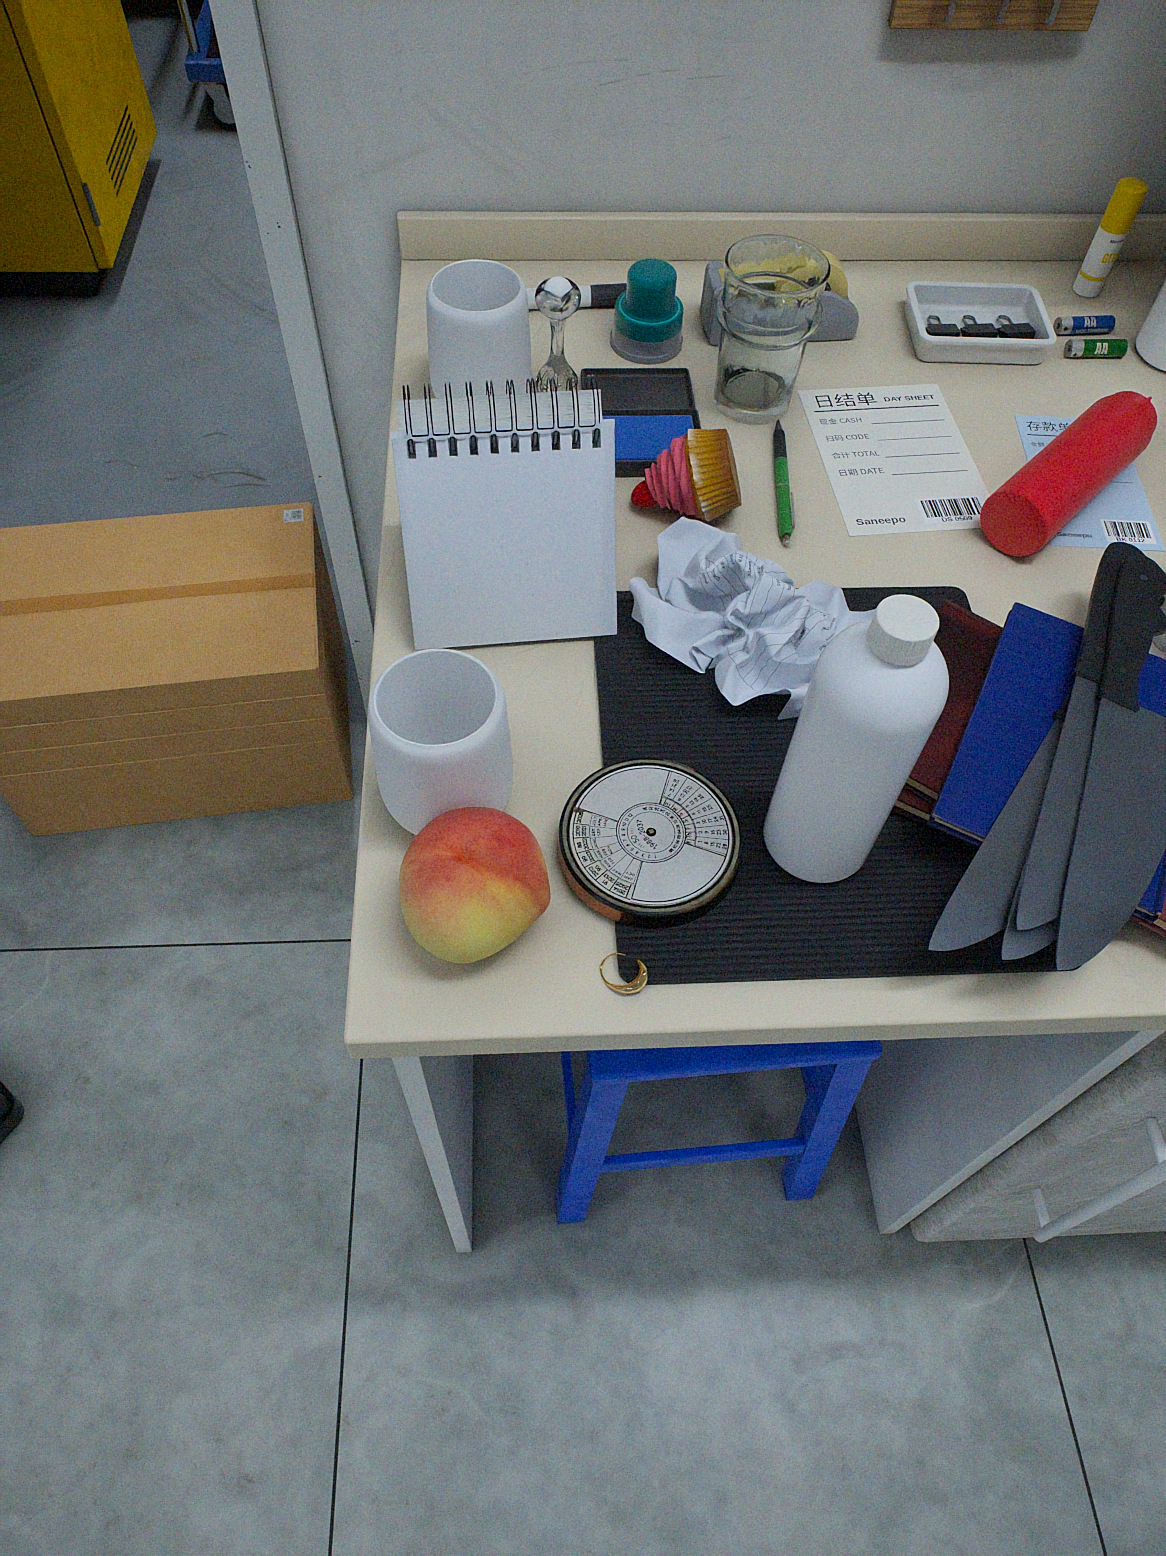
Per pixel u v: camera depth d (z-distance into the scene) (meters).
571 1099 1.171
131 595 1.408
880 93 0.898
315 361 1.069
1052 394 0.905
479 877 0.558
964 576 0.785
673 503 0.784
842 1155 1.340
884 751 0.518
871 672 0.497
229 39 0.833
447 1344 1.213
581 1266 1.261
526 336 0.814
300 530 1.484
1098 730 0.629
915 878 0.640
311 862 1.546
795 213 0.975
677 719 0.700
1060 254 1.010
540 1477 1.146
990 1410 1.192
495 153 0.924
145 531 1.475
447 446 0.663
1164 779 0.619
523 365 0.826
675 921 0.613
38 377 2.124
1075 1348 1.229
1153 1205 1.124
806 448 0.858
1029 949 0.560
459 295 0.829
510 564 0.704
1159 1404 1.200
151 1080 1.367
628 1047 0.606
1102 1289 1.264
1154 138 0.939
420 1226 1.280
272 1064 1.382
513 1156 1.328
